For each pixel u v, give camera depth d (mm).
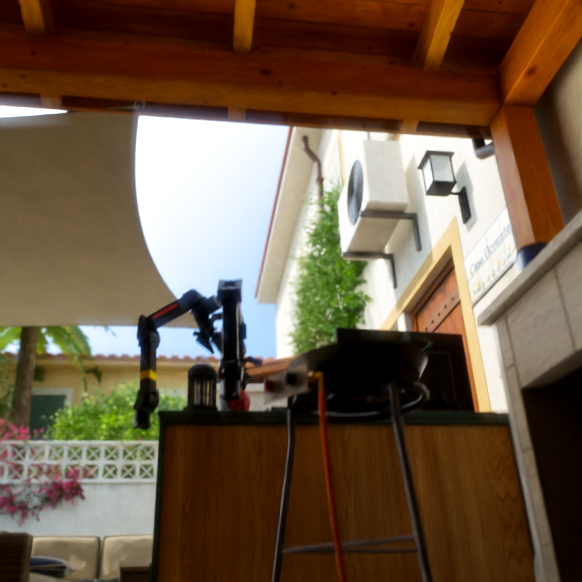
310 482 2113
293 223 9857
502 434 2283
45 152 3141
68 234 3942
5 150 3112
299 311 7444
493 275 3150
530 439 1487
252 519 2035
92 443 10576
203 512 2024
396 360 1696
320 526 2053
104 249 4176
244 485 2079
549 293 1426
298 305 7743
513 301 1576
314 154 7871
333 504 1382
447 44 2591
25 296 4830
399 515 2104
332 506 1380
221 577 1946
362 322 5684
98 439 11360
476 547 2091
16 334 14734
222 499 2050
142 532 10055
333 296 5774
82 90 2508
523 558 2096
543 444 1483
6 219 3719
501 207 3107
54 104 2735
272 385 1576
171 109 2890
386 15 2647
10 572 2937
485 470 2214
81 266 4392
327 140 7584
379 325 5144
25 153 3142
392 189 4280
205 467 2088
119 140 3074
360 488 2126
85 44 2493
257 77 2539
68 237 3978
